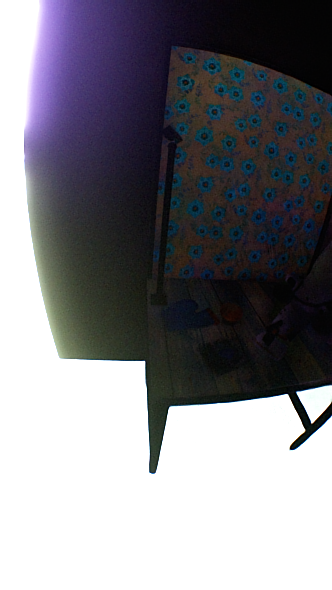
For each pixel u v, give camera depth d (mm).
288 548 549
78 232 1046
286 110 679
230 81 620
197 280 1035
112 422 1128
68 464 882
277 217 924
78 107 747
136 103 772
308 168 810
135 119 809
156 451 751
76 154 857
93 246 1092
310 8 458
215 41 628
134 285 1232
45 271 1118
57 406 1152
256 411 1248
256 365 625
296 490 806
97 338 1402
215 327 762
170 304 854
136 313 1330
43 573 396
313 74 693
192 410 1244
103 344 1433
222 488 854
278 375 594
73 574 432
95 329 1363
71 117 766
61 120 765
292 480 858
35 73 615
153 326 739
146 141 866
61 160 859
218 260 1011
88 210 997
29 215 956
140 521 700
